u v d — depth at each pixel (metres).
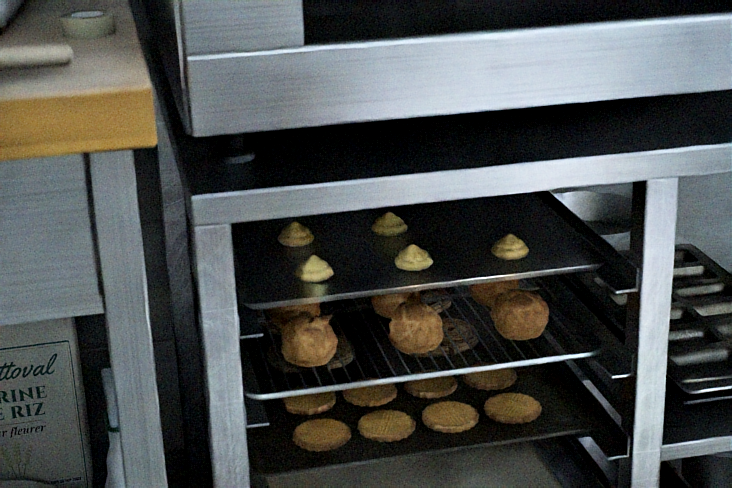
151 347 1.161
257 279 1.326
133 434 1.188
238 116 1.128
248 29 1.102
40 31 1.252
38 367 1.697
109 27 1.218
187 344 1.942
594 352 1.349
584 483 1.462
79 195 1.075
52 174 1.064
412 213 1.506
